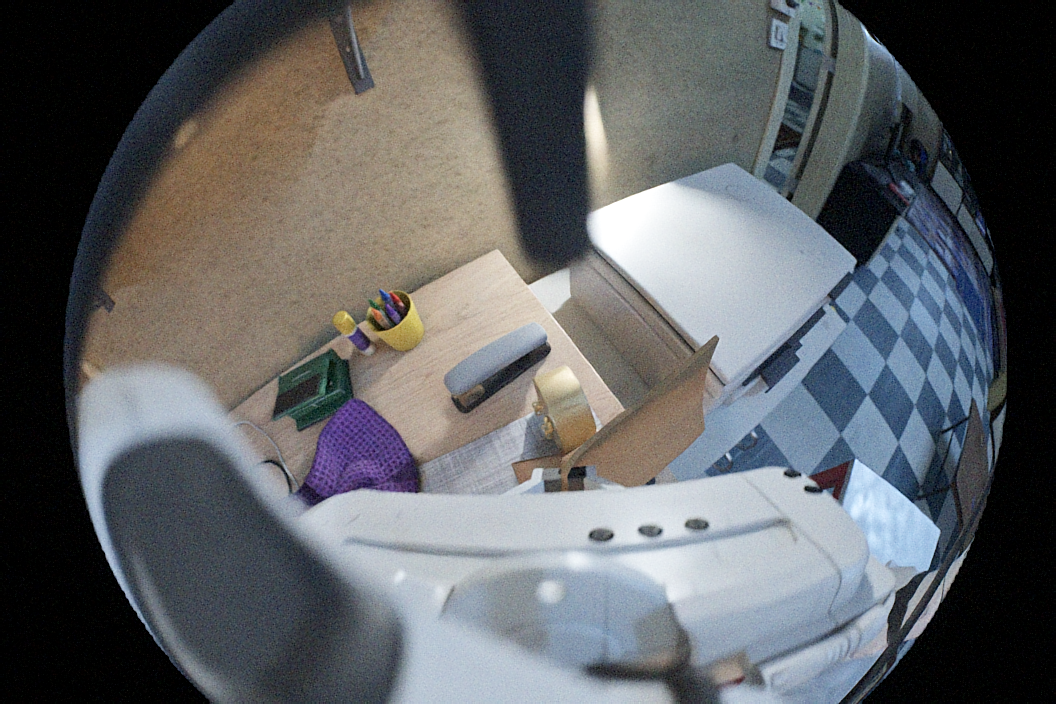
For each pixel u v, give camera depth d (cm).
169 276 26.4
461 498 12.5
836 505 7.6
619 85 42.2
